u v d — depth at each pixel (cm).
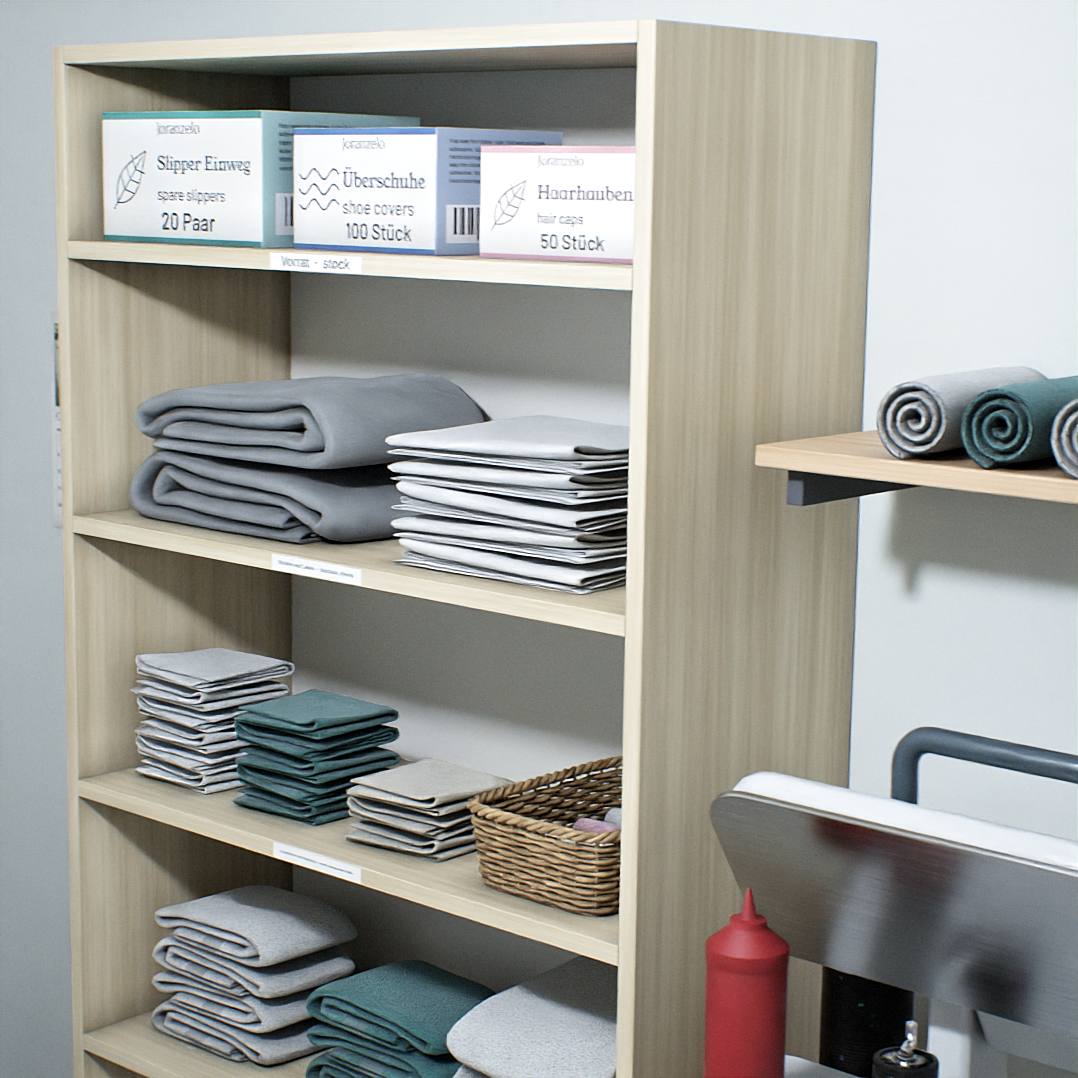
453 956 300.1
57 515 349.3
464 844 260.9
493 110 278.2
